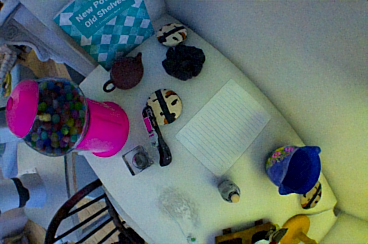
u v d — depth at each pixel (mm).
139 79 364
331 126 220
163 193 352
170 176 357
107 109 316
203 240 329
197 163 358
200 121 369
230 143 358
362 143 153
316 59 168
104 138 298
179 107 357
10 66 1169
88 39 267
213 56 393
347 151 202
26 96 118
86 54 344
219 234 329
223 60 390
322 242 280
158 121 357
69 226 391
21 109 113
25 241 887
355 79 118
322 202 317
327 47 135
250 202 337
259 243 317
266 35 223
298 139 350
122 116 368
